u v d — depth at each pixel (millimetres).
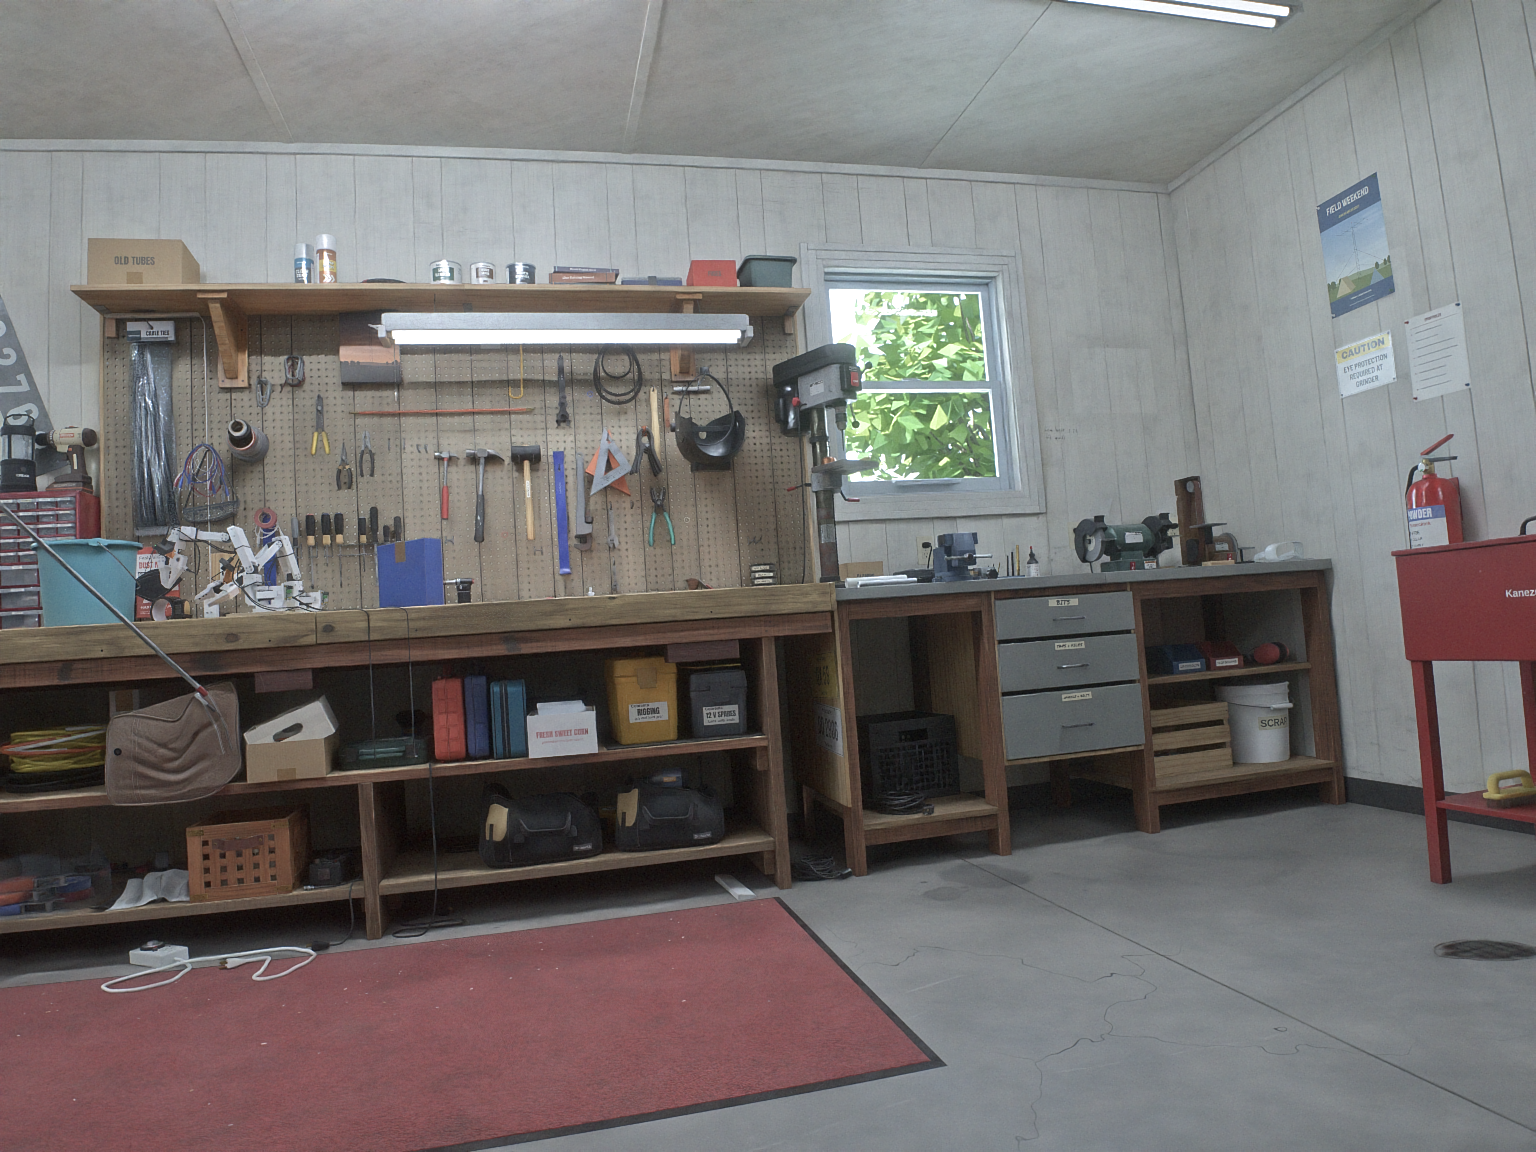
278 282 3375
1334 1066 1529
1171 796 3307
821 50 3116
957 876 2927
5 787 2664
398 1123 1563
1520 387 2776
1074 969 2077
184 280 3094
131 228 3271
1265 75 3403
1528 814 2201
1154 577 3313
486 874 2737
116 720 2526
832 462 3364
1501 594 2218
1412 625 2466
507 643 2781
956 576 3157
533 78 3152
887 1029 1828
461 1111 1597
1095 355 4133
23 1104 1669
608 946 2460
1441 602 2379
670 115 3451
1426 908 2250
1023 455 4001
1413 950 1994
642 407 3623
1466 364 2943
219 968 2416
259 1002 2173
